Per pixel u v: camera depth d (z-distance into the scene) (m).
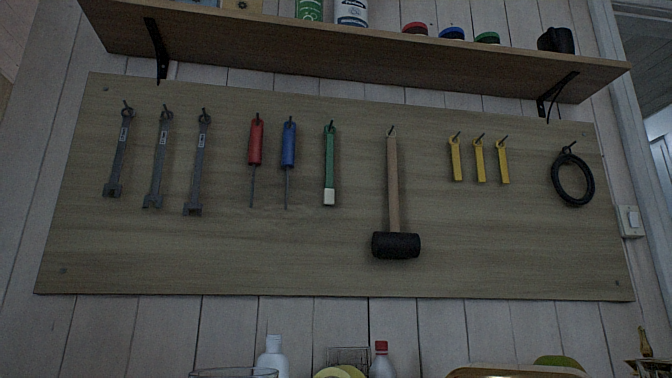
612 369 0.876
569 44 0.997
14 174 0.779
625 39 1.868
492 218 0.920
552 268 0.907
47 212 0.767
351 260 0.827
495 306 0.872
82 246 0.742
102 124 0.823
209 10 0.781
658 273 0.966
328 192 0.836
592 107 1.114
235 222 0.808
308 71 0.954
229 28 0.815
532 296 0.876
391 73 0.961
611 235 0.965
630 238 0.989
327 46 0.867
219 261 0.778
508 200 0.944
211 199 0.814
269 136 0.883
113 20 0.797
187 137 0.848
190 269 0.763
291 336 0.775
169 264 0.759
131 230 0.767
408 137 0.949
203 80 0.918
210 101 0.884
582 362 0.868
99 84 0.850
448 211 0.905
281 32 0.826
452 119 0.990
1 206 0.756
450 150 0.959
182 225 0.787
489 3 1.170
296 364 0.761
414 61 0.917
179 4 0.773
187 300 0.762
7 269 0.725
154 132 0.838
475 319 0.854
